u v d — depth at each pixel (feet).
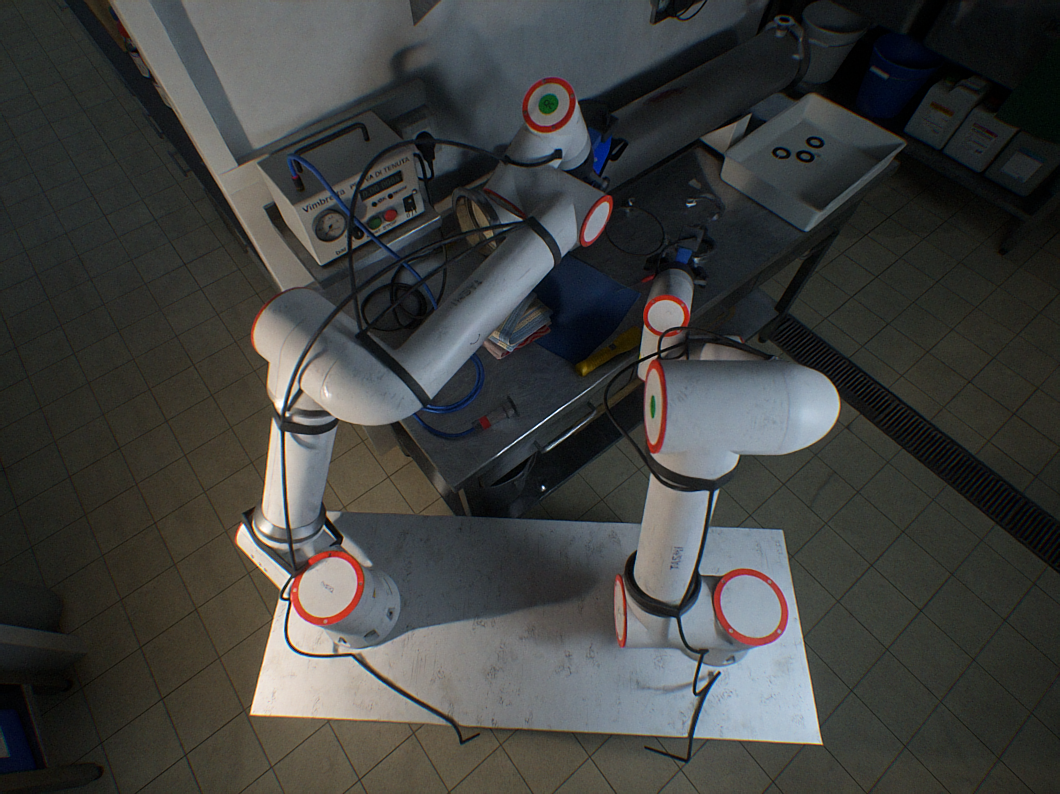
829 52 8.636
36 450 6.741
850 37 8.415
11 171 9.219
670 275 3.397
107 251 8.325
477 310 2.394
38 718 4.836
